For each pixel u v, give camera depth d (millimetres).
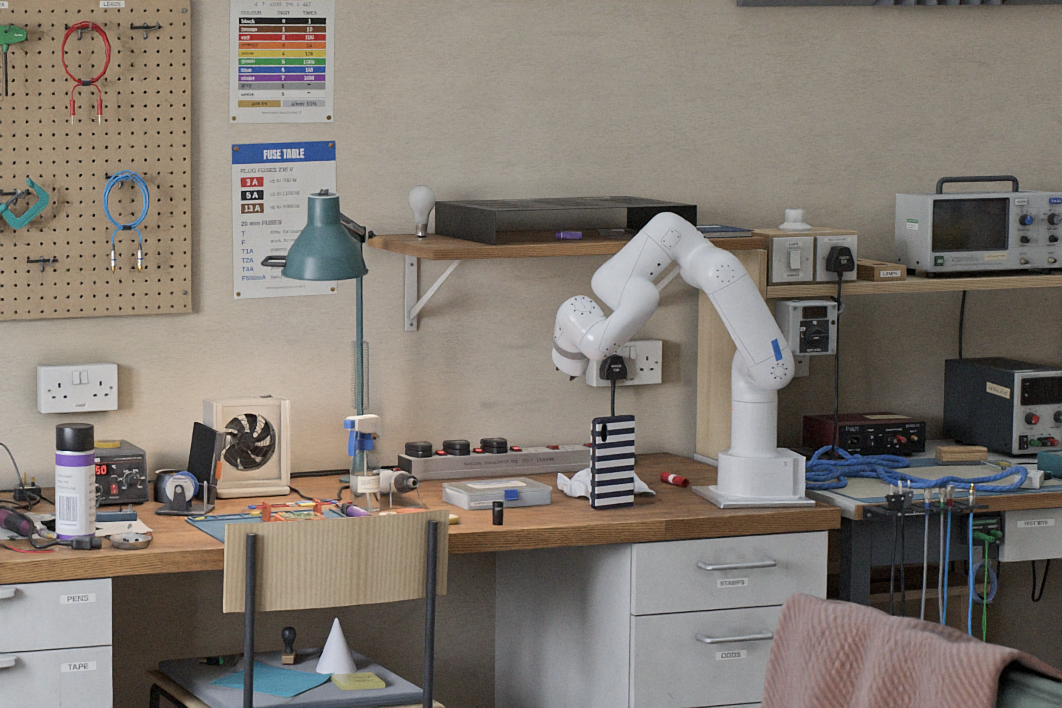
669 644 4530
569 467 4969
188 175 4849
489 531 4411
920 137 5273
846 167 5235
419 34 4966
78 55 4770
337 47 4925
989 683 2826
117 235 4825
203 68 4860
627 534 4480
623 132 5098
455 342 5050
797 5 5156
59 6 4752
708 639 4509
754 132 5173
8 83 4741
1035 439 5083
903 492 4584
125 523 4497
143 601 4936
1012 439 5078
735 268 4498
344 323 4986
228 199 4899
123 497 4652
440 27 4976
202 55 4857
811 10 5179
